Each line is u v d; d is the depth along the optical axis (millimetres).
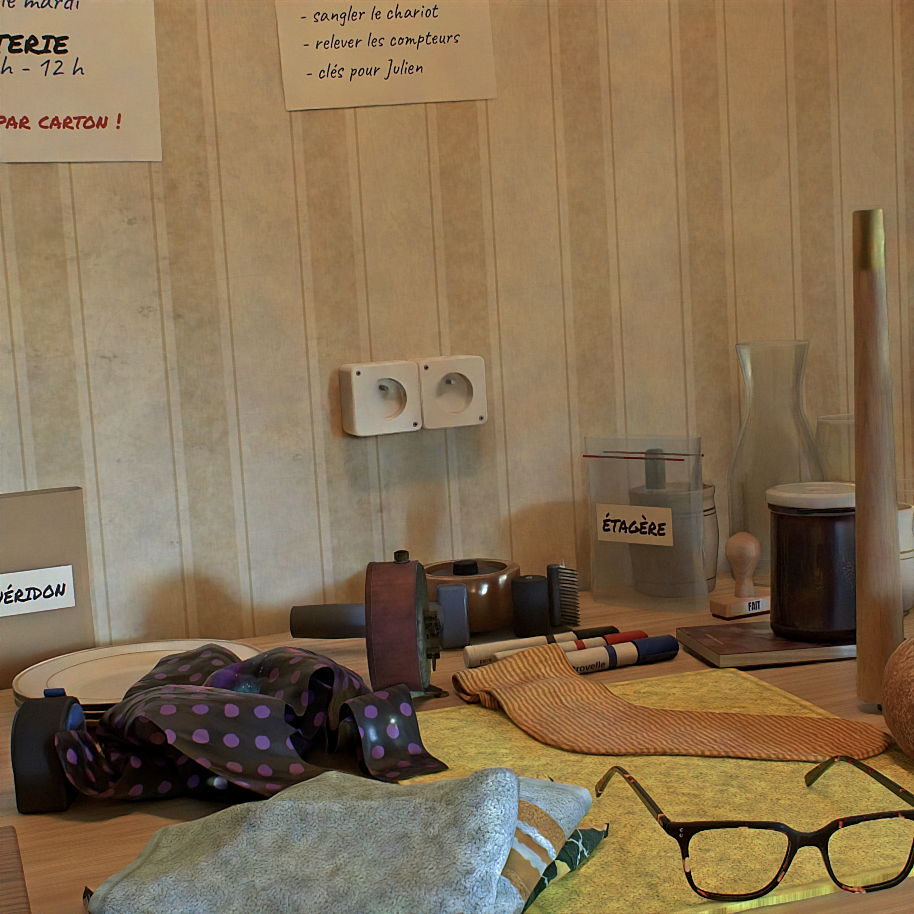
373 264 1493
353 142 1476
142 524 1437
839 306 1679
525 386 1559
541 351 1562
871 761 990
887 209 1690
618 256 1582
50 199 1384
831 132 1657
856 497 1094
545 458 1573
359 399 1458
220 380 1451
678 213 1602
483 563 1477
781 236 1646
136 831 956
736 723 1074
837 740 1023
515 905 742
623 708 1124
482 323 1537
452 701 1202
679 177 1599
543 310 1559
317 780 854
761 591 1444
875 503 1083
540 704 1138
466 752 1059
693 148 1601
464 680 1212
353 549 1511
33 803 995
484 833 737
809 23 1636
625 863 847
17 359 1386
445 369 1485
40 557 1324
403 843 754
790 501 1247
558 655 1232
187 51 1415
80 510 1338
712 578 1528
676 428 1623
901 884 809
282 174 1455
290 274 1466
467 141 1515
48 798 994
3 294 1377
